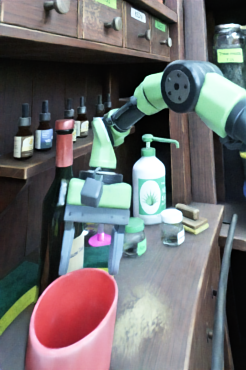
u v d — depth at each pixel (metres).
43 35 0.412
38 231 0.716
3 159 0.589
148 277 0.593
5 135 0.649
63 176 0.542
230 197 1.190
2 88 0.652
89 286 0.456
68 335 0.442
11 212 0.648
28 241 0.686
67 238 0.428
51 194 0.529
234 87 0.346
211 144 0.959
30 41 0.403
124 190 0.462
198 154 0.964
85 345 0.364
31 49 0.502
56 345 0.435
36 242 0.708
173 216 0.708
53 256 0.501
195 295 0.551
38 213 0.719
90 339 0.367
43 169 0.571
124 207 0.454
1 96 0.648
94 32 0.538
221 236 0.912
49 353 0.361
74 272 0.460
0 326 0.520
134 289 0.565
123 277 0.595
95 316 0.445
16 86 0.689
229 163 1.210
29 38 0.387
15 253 0.654
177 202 0.899
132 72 1.332
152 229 0.773
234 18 1.285
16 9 0.371
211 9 1.286
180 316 0.514
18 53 0.565
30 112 0.723
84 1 0.515
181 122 0.929
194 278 0.589
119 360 0.465
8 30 0.356
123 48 0.646
